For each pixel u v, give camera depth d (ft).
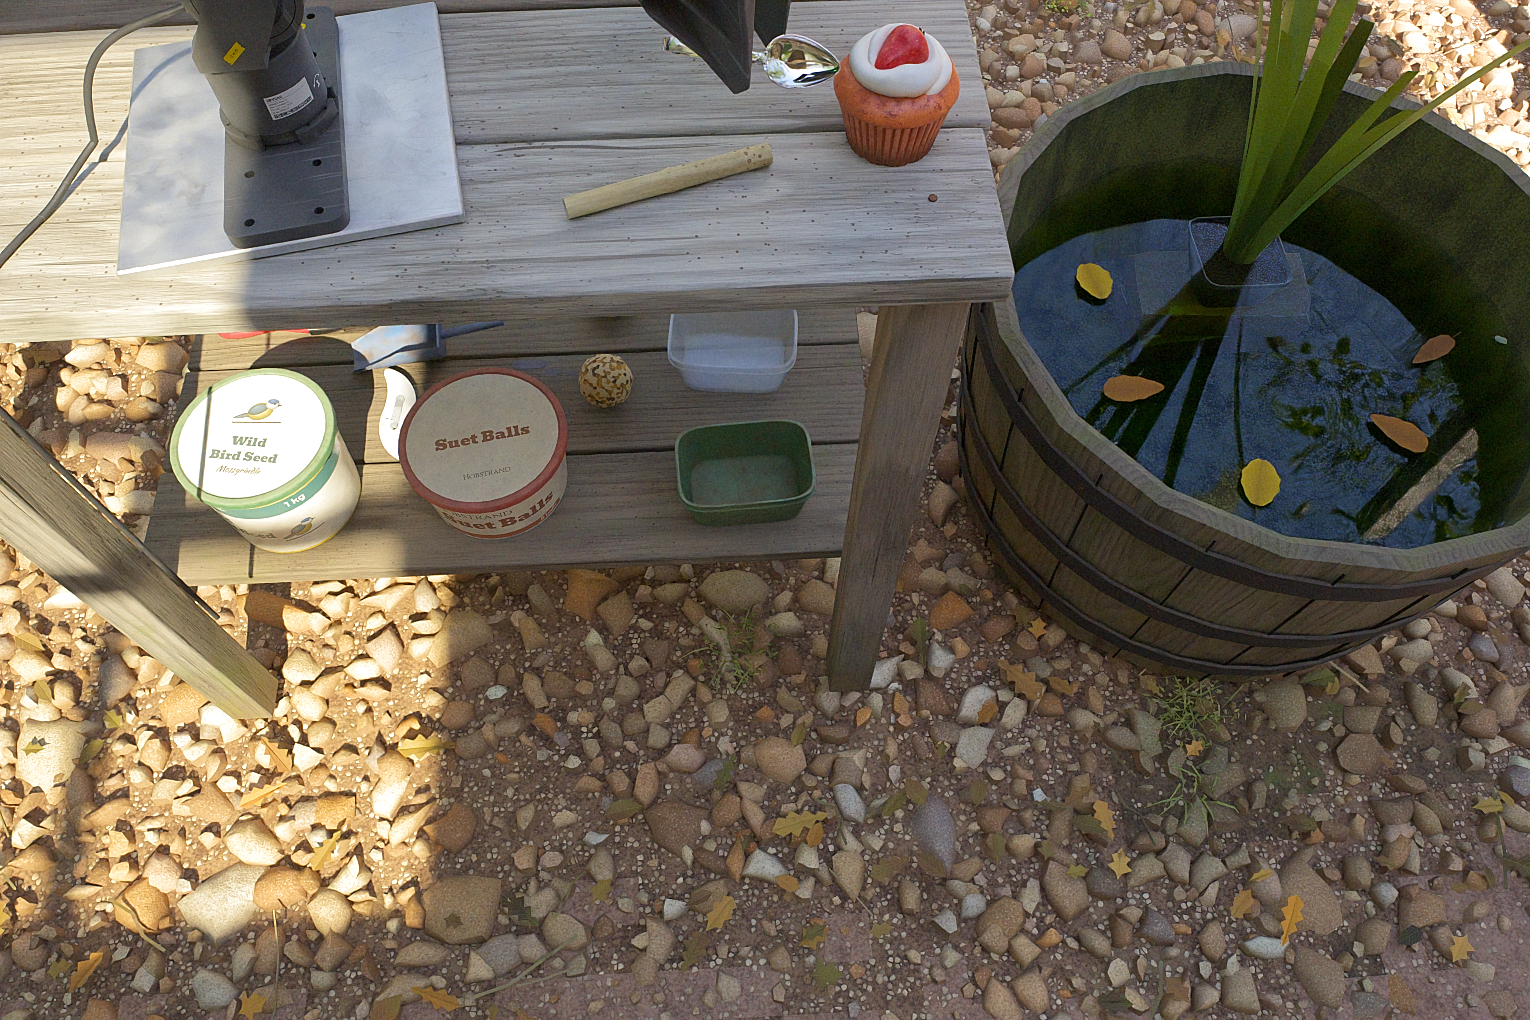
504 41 2.436
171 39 2.441
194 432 3.331
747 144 2.281
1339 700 4.324
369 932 3.903
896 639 4.464
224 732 4.201
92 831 4.068
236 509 3.230
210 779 4.121
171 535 3.600
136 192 2.169
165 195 2.165
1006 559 4.360
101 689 4.287
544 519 3.623
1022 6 6.398
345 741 4.246
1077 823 4.022
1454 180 4.115
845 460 3.754
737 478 3.704
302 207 2.105
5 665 4.366
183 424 3.345
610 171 2.242
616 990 3.776
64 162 2.277
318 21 2.373
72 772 4.175
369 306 2.090
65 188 2.176
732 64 1.999
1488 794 4.155
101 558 3.092
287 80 2.081
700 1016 3.731
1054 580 4.157
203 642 3.678
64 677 4.361
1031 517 3.899
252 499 3.215
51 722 4.232
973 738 4.222
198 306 2.071
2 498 2.709
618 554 3.576
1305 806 4.135
